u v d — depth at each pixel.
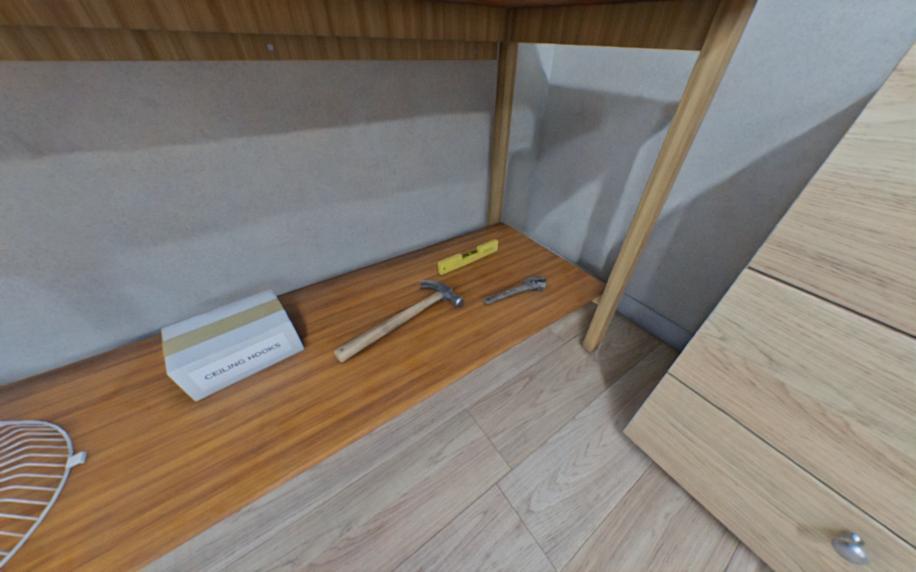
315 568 0.579
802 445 0.443
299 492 0.674
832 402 0.398
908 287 0.316
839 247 0.344
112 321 0.700
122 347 0.668
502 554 0.603
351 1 0.601
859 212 0.324
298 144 0.729
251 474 0.485
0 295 0.579
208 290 0.783
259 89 0.638
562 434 0.792
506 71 0.865
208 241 0.727
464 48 0.794
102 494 0.458
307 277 0.922
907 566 0.397
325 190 0.820
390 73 0.763
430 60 0.801
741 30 0.489
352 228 0.923
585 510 0.664
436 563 0.590
